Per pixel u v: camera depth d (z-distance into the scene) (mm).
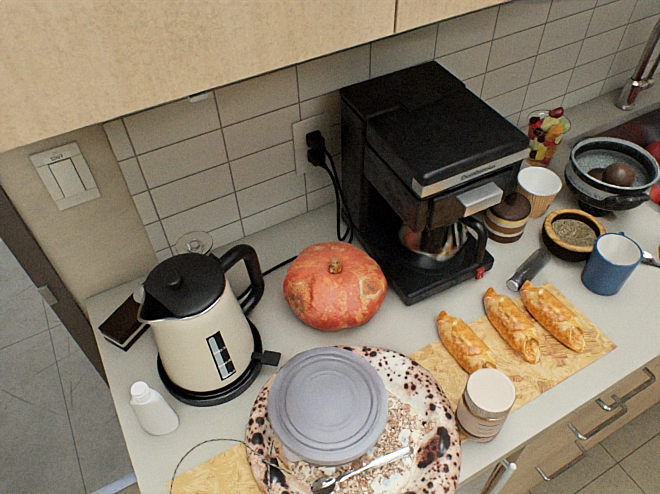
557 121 1173
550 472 1510
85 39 426
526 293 974
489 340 934
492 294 985
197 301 737
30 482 1679
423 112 852
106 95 464
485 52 1107
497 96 1223
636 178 1113
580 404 853
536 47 1177
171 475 794
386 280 1033
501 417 742
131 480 1674
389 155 818
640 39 1357
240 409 862
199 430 840
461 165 768
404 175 797
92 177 853
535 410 848
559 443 1205
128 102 478
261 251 1091
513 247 1081
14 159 777
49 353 1997
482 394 744
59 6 401
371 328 960
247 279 1043
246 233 1113
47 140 783
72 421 1814
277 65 529
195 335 756
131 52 450
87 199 875
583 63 1303
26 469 1707
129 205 931
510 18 1077
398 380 869
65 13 406
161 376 881
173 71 480
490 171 809
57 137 788
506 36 1106
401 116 847
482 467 791
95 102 463
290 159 1037
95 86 454
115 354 936
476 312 977
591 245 1011
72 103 454
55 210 866
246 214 1076
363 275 921
